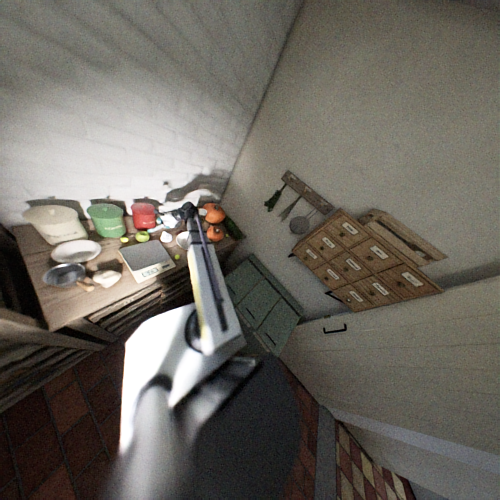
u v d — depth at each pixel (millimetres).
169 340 372
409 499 1278
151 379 307
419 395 785
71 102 406
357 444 1358
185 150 753
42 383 691
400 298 600
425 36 472
